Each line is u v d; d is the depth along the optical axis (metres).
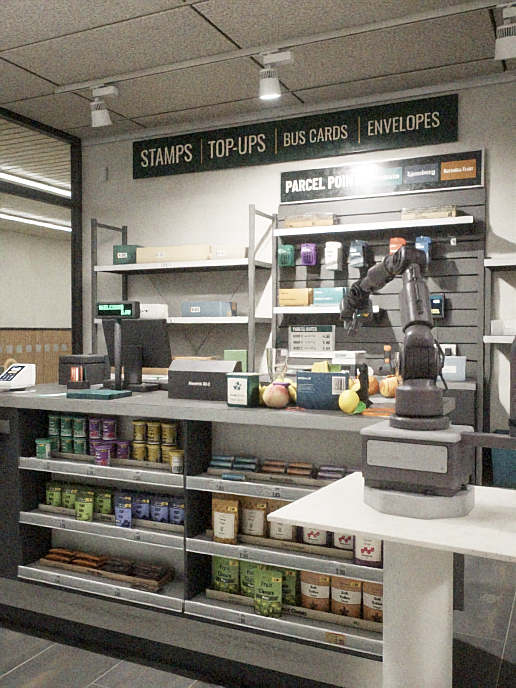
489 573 3.185
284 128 4.292
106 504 2.467
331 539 2.134
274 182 4.377
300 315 4.293
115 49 3.440
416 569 1.409
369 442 1.436
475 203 3.808
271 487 2.071
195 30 3.220
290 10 3.015
